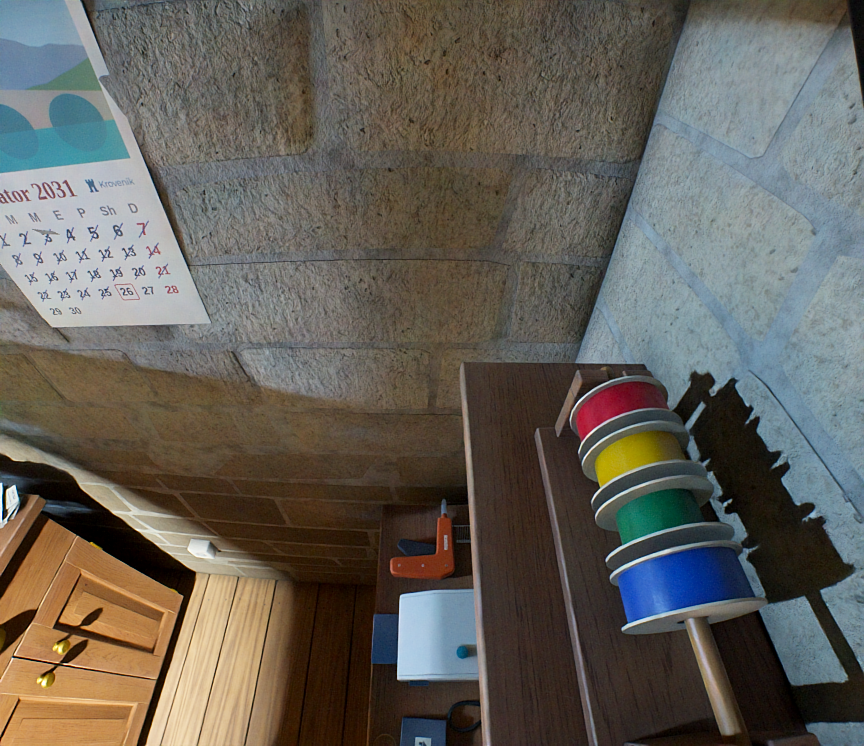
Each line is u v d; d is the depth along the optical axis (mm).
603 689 190
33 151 349
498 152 378
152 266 462
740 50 229
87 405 677
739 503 247
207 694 1198
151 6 274
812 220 193
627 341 427
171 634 1317
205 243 444
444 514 793
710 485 195
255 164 381
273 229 435
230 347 571
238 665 1272
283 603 1440
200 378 618
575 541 252
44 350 568
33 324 524
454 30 298
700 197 288
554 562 253
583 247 454
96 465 851
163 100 327
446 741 532
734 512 251
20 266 450
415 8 286
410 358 588
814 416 195
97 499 996
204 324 535
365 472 831
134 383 627
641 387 236
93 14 273
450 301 514
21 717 693
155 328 539
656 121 344
